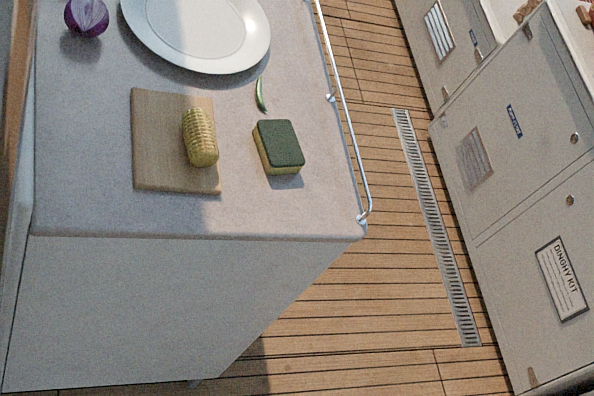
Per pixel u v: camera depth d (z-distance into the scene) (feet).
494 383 7.322
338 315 6.987
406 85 9.291
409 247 7.831
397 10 10.093
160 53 3.795
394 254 7.690
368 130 8.549
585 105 6.543
